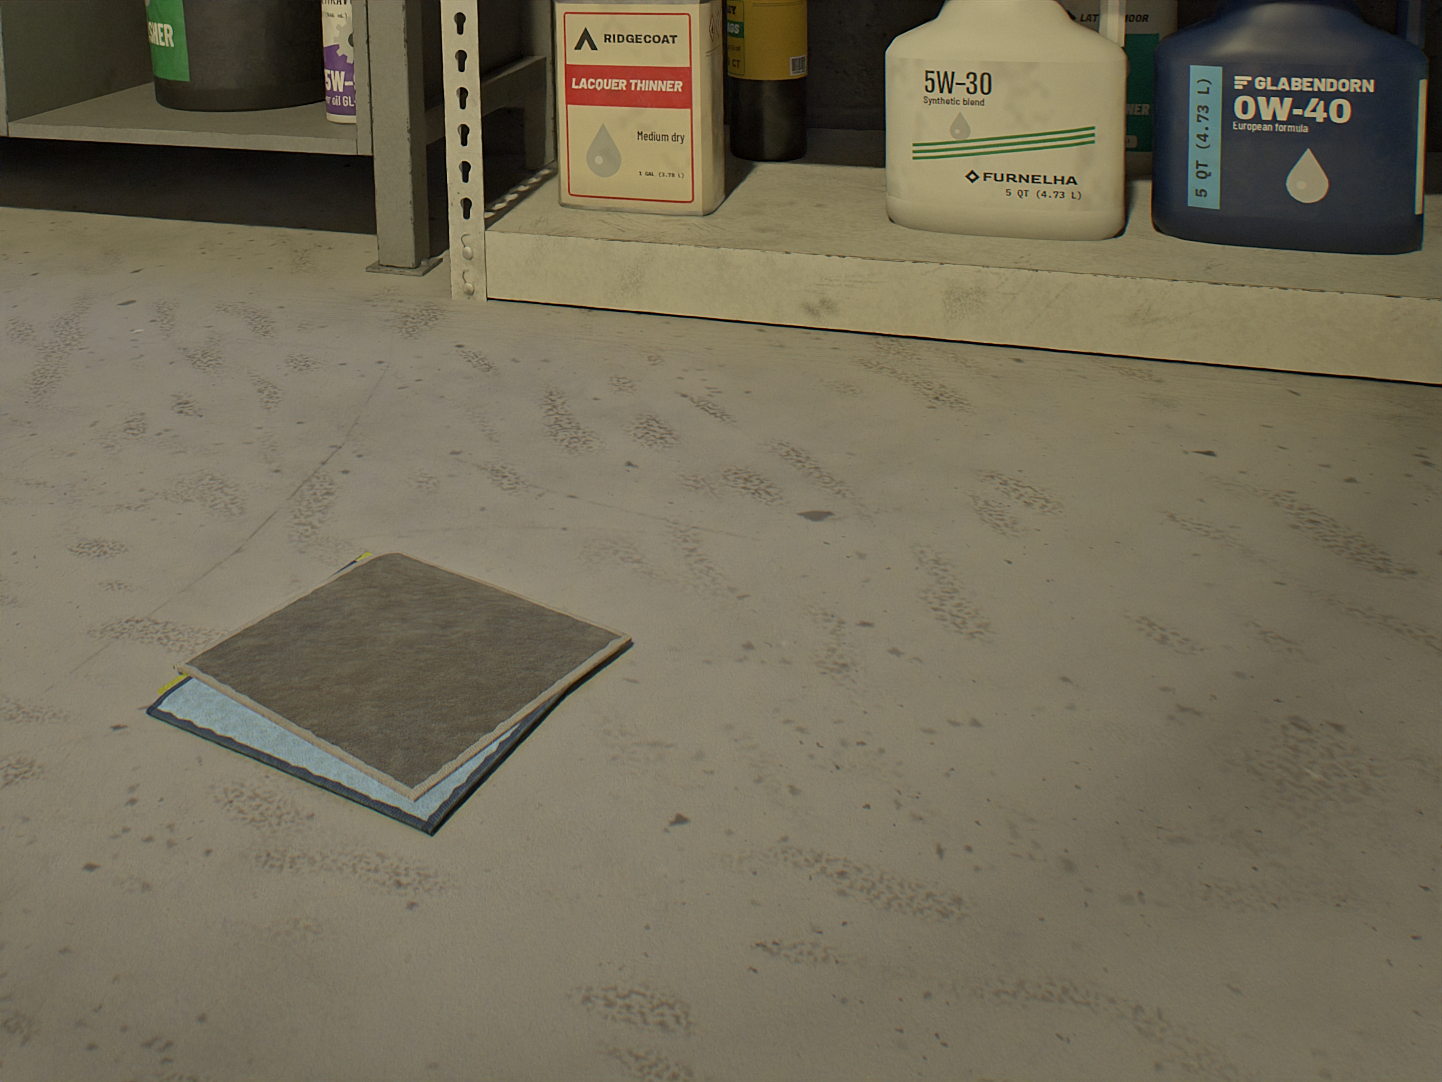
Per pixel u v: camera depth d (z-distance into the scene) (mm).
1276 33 1269
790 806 673
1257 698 744
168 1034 555
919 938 589
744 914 606
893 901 611
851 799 677
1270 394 1141
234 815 681
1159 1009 550
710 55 1466
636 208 1490
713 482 1019
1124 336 1225
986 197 1351
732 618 839
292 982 578
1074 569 881
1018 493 985
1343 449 1036
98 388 1247
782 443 1081
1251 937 584
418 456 1081
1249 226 1288
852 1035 543
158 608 873
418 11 1559
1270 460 1022
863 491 997
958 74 1349
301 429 1141
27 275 1603
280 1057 542
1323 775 682
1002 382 1186
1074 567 883
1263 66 1269
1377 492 968
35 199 1972
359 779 694
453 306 1438
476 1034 549
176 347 1345
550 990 569
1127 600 843
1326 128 1254
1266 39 1271
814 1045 539
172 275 1583
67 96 1854
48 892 634
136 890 633
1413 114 1238
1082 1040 537
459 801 685
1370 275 1200
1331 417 1093
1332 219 1260
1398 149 1240
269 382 1246
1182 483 991
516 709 743
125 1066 540
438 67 1734
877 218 1437
